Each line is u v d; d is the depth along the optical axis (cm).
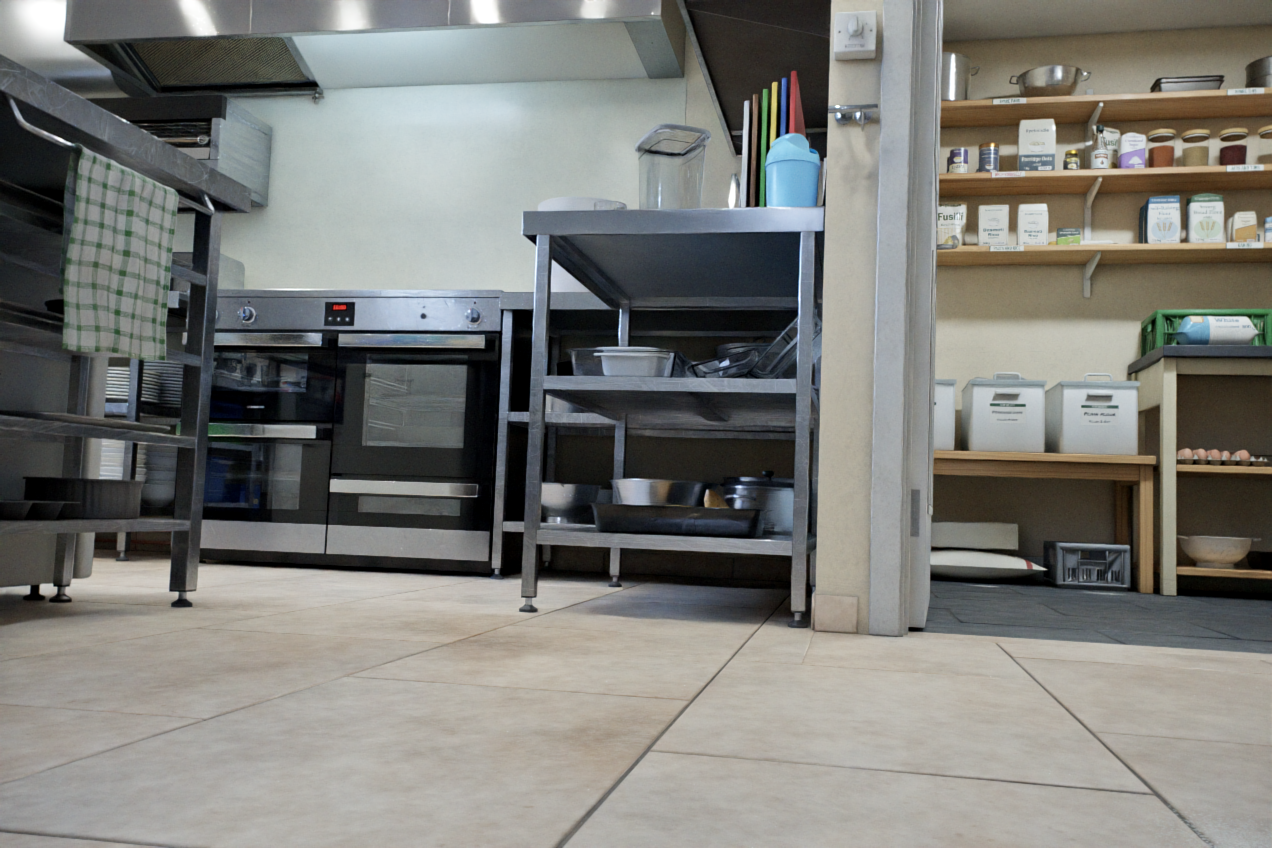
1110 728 132.9
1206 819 93.4
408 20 380.7
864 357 231.2
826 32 277.0
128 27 401.4
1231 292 454.4
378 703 130.4
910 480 231.8
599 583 346.0
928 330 241.7
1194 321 409.4
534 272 417.2
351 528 357.8
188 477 232.1
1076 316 465.1
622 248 276.2
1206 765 114.7
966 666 183.5
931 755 113.3
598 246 275.0
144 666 152.0
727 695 144.8
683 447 401.1
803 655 188.9
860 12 232.7
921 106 246.2
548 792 92.8
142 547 438.3
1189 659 207.1
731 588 346.0
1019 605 324.3
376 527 356.2
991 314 471.7
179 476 232.6
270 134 442.0
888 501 226.5
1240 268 454.6
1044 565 452.4
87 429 200.5
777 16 279.8
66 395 238.6
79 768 96.0
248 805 86.1
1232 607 356.0
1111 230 465.3
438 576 350.8
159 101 413.9
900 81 233.1
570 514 353.5
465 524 350.7
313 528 360.3
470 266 422.3
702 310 357.5
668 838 81.4
